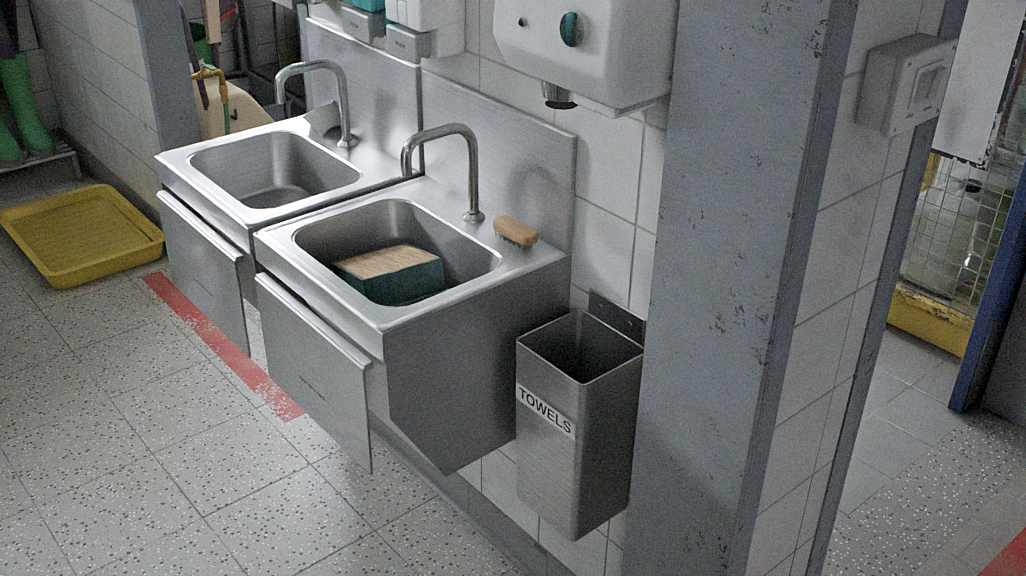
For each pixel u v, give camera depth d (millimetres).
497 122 1720
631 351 1654
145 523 2330
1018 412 2662
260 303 1776
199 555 2246
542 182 1678
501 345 1678
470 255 1759
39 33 3903
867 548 2288
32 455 2531
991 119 2574
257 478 2468
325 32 2086
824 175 1178
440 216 1810
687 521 1520
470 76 1760
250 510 2371
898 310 3045
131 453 2543
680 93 1238
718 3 1146
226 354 2926
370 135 2083
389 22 1792
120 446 2566
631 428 1689
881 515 2381
